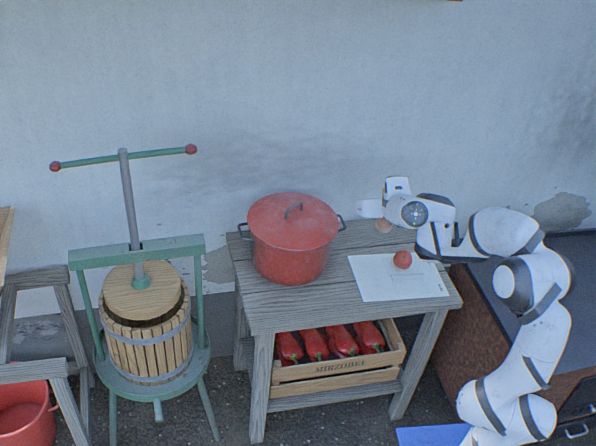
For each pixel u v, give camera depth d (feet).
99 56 4.796
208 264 6.902
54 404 7.866
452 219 4.572
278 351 6.897
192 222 6.397
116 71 4.932
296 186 6.176
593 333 5.201
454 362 6.533
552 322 3.355
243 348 7.443
